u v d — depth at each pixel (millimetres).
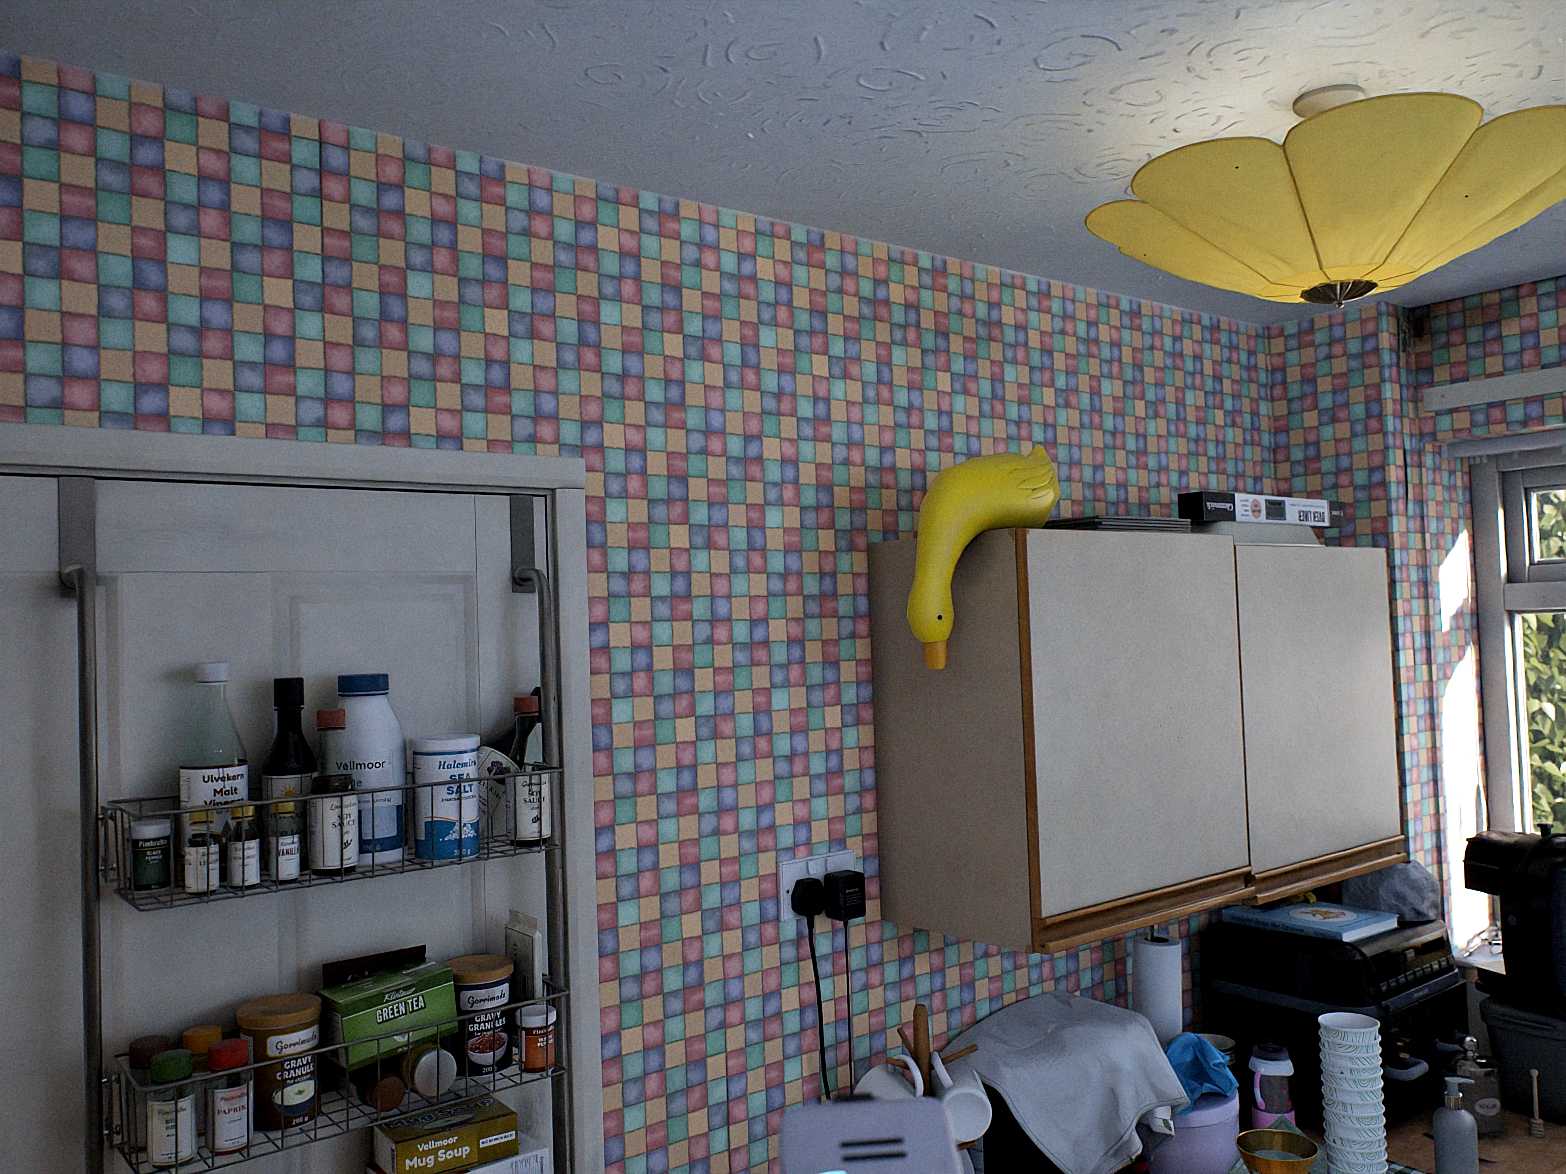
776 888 1839
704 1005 1752
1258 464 2686
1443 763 2586
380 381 1510
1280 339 2706
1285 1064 2196
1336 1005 2200
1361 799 2255
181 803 1302
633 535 1718
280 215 1447
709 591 1791
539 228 1652
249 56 1316
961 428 2127
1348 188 1326
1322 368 2633
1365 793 2264
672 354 1772
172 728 1351
